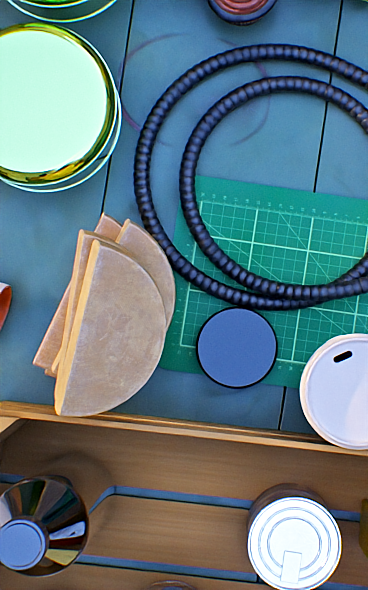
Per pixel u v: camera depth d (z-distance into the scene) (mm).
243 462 1166
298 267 1177
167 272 1071
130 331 1017
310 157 1184
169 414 1174
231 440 1054
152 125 1170
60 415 1019
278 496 1084
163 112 1172
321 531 1058
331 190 1183
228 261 1162
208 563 1162
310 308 1175
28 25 1117
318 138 1185
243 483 1165
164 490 1165
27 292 1179
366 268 1163
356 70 1173
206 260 1177
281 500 1055
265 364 1156
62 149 1109
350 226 1179
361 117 1172
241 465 1166
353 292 1149
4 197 1183
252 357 1156
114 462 1166
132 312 1014
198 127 1171
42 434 1167
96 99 1111
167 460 1166
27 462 1166
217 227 1179
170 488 1165
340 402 1044
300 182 1183
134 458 1166
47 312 1178
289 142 1185
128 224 1061
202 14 1190
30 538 874
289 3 1191
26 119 1110
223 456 1166
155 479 1165
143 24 1190
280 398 1175
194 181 1170
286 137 1185
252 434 1078
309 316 1175
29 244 1181
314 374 1045
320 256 1177
